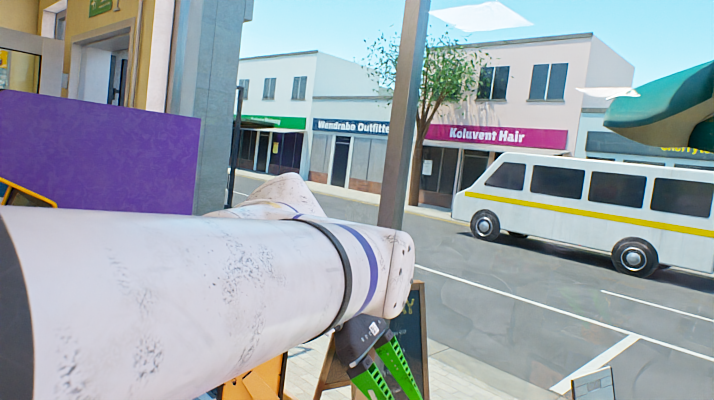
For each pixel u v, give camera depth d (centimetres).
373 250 45.9
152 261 18.7
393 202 117.7
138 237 19.2
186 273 20.1
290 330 28.8
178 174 156.0
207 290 20.9
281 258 28.4
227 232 25.5
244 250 25.3
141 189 148.1
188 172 158.3
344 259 37.2
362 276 40.8
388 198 118.9
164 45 210.0
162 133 150.4
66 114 130.9
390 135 119.2
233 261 23.7
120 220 19.7
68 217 17.6
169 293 18.7
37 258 14.6
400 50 118.0
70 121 131.8
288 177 68.8
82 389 14.8
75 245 16.2
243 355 24.2
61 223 16.8
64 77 294.2
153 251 19.2
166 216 23.4
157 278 18.5
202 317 20.2
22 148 124.8
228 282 22.5
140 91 213.8
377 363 121.2
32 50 277.0
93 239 17.1
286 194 67.3
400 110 117.2
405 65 116.7
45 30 353.2
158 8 206.2
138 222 20.5
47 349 13.7
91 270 16.0
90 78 301.6
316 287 31.6
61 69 288.5
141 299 17.3
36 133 126.6
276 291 26.5
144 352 17.1
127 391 16.7
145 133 146.7
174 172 154.9
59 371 14.0
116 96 327.2
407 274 53.4
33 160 126.9
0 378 10.8
